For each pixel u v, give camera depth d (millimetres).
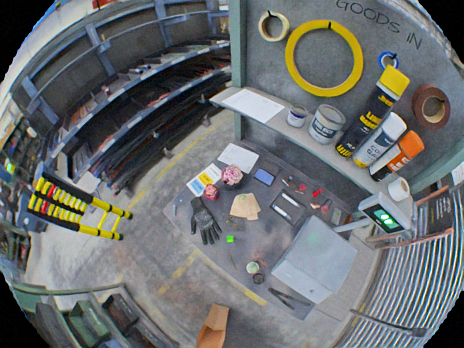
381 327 408
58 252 1103
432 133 156
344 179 581
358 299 931
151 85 1422
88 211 1533
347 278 1064
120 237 1342
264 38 348
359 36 170
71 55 451
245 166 810
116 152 1342
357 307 879
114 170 1638
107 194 1681
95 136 1082
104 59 755
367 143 300
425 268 395
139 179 1793
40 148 1623
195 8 1047
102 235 1069
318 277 432
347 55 236
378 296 749
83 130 1033
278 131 428
